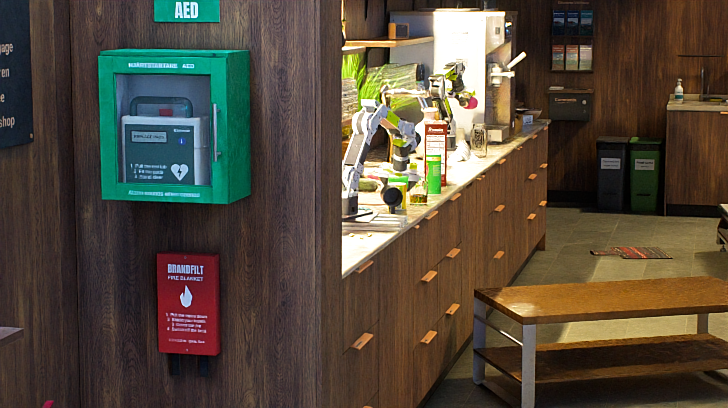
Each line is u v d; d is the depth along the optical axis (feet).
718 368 20.736
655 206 39.000
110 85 13.287
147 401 14.402
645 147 38.761
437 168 20.357
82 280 14.385
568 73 40.255
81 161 14.202
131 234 14.185
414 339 18.781
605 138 39.492
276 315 13.938
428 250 19.484
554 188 40.812
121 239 14.218
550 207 39.795
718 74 39.281
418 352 19.072
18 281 13.189
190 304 13.976
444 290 20.767
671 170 38.008
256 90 13.661
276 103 13.631
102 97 13.323
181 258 13.930
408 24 25.412
